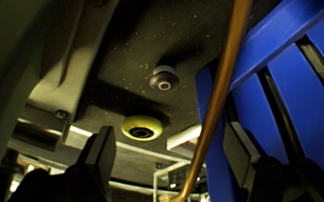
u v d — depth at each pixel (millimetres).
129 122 350
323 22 153
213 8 219
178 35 245
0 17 91
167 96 329
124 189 3437
